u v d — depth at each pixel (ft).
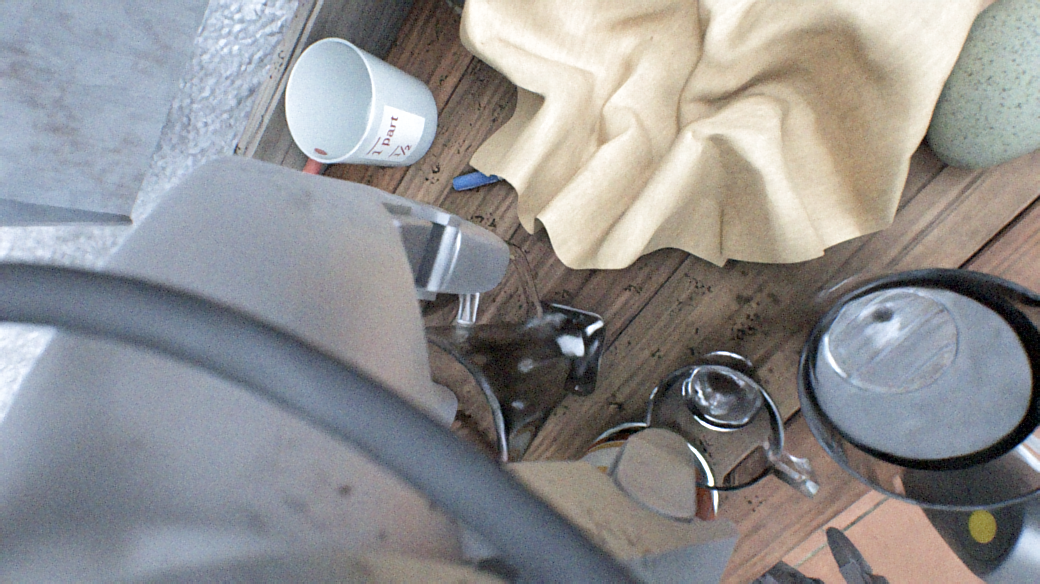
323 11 1.120
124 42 0.900
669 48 1.013
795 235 0.806
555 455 1.227
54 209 0.994
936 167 0.870
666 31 1.016
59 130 0.922
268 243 0.185
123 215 1.107
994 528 1.392
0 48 0.796
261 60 1.390
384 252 0.228
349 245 0.214
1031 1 0.672
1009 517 1.365
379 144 1.130
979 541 1.422
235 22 1.271
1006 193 0.835
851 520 3.523
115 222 1.076
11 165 0.908
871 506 3.467
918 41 0.702
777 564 1.695
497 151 1.102
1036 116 0.682
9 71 0.821
